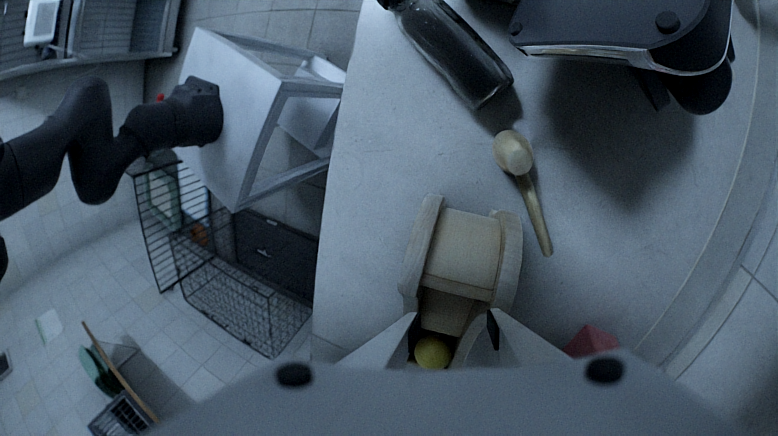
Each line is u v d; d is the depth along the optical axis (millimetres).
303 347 1509
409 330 115
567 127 252
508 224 196
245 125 565
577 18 104
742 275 142
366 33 278
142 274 1512
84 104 237
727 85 81
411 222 352
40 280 900
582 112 240
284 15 1119
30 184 152
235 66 516
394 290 401
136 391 832
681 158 205
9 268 620
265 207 1603
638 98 207
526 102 258
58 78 786
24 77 483
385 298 412
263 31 1181
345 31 1083
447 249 196
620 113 223
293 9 1095
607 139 239
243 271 1156
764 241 111
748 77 107
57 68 741
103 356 663
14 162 116
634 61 77
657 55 64
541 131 264
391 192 345
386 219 361
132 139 367
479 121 282
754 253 127
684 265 242
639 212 251
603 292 301
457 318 270
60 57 541
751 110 122
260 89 520
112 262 1457
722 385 115
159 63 1478
